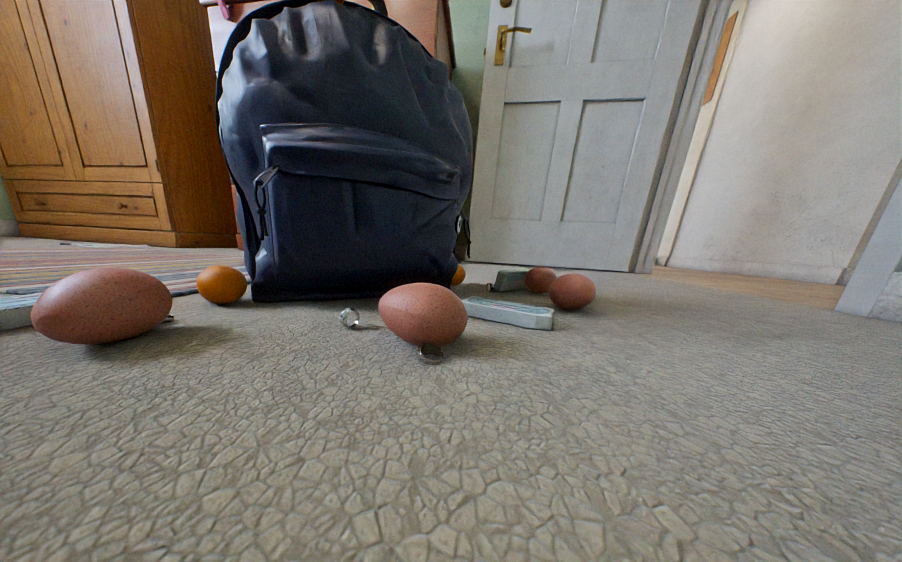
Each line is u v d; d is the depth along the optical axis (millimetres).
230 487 89
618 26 1036
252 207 303
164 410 125
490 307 302
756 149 1692
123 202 1187
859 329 371
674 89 1043
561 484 98
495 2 1076
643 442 122
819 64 1410
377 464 102
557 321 322
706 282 984
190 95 1190
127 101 1057
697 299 560
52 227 1302
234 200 1210
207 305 305
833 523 89
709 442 124
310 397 142
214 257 820
